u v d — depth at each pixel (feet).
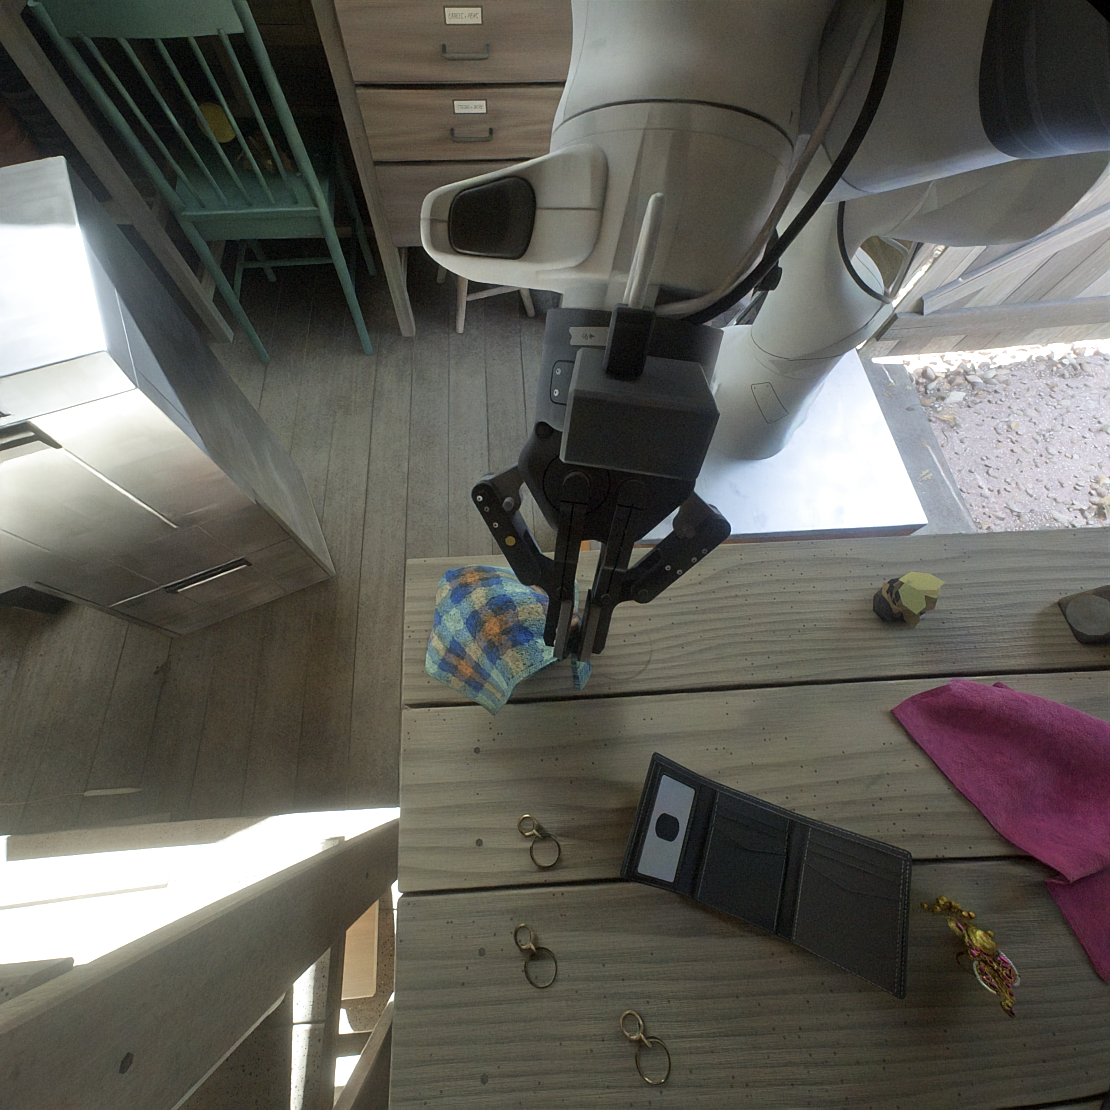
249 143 4.159
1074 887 1.141
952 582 1.424
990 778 1.214
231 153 4.295
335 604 4.351
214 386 2.860
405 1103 0.991
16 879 1.515
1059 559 1.456
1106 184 3.935
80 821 3.695
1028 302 4.939
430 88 3.514
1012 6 0.426
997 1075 1.025
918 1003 1.064
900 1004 1.062
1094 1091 1.016
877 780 1.225
